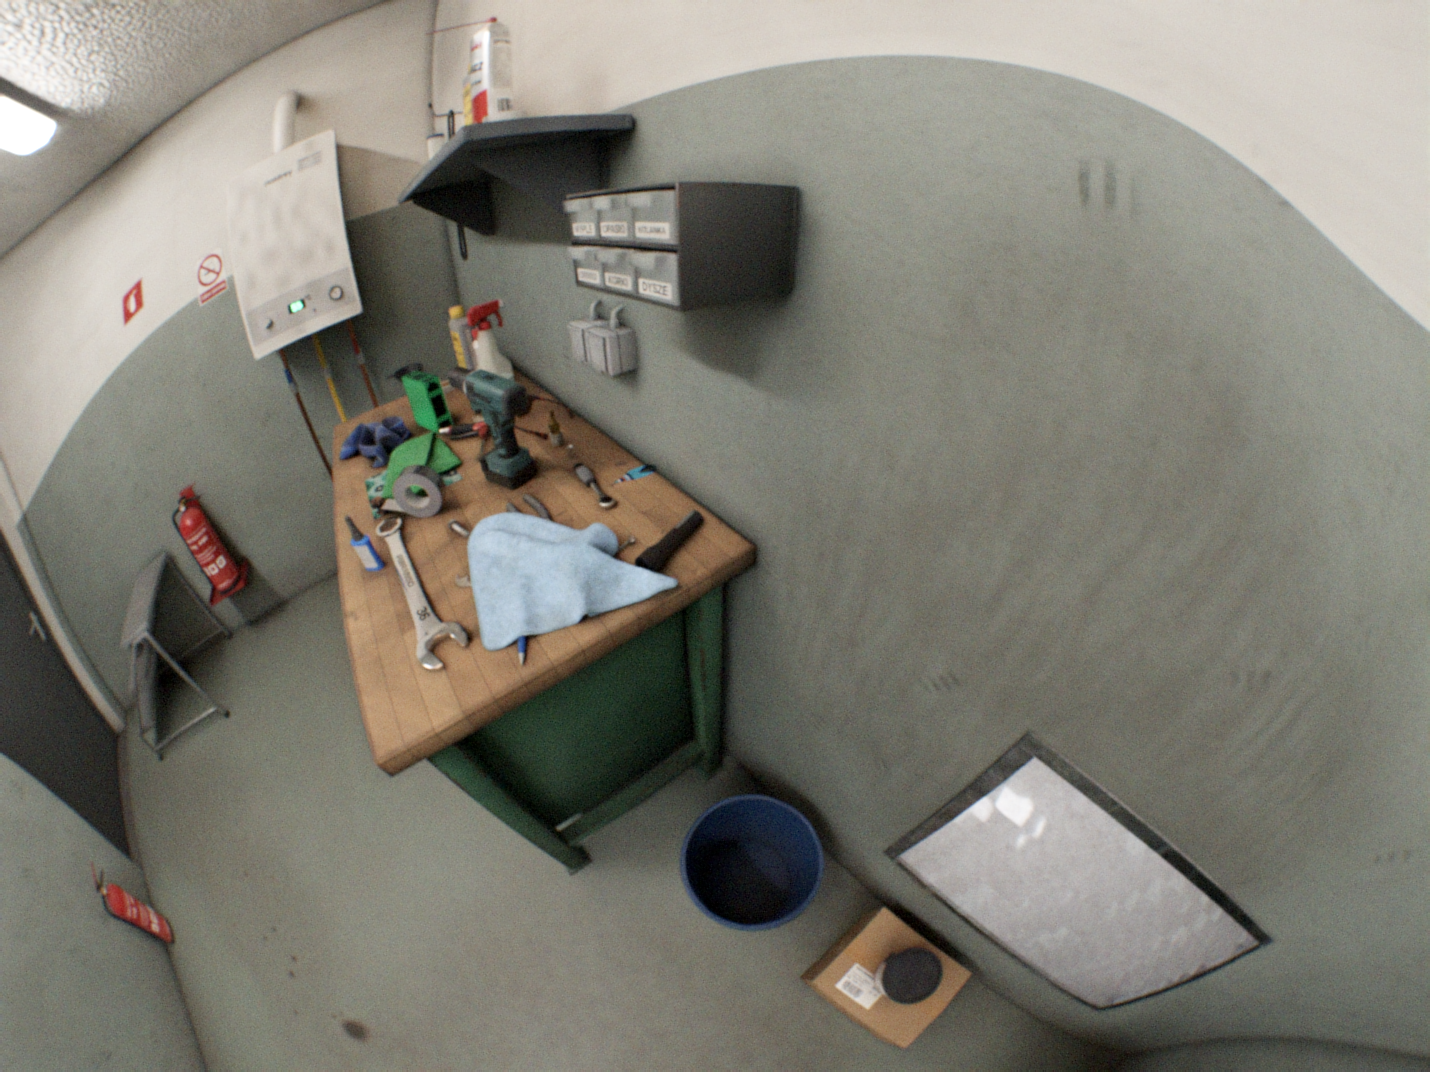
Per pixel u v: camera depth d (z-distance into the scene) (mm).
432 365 1758
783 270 426
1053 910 477
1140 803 317
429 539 719
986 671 458
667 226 341
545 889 983
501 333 1349
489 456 815
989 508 386
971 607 446
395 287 1472
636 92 454
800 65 294
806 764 927
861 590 576
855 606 598
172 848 576
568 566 618
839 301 416
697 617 772
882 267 362
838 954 746
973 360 339
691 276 367
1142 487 260
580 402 1045
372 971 675
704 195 328
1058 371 284
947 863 670
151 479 963
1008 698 444
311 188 856
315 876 853
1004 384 326
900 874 808
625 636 604
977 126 227
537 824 781
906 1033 557
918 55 217
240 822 883
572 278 819
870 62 249
